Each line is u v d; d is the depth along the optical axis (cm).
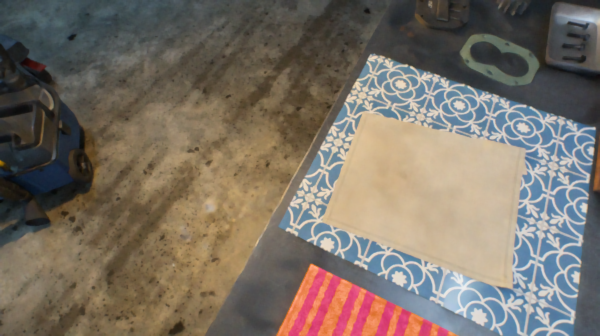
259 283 60.3
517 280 59.7
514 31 88.3
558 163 70.2
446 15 88.8
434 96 78.7
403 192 67.6
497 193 67.2
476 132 74.0
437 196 67.1
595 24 88.2
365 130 74.4
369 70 82.7
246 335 56.5
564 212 65.3
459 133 74.0
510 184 68.0
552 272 60.2
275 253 62.7
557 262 61.0
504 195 67.0
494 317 57.0
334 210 66.1
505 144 71.2
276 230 64.7
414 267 61.0
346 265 61.5
